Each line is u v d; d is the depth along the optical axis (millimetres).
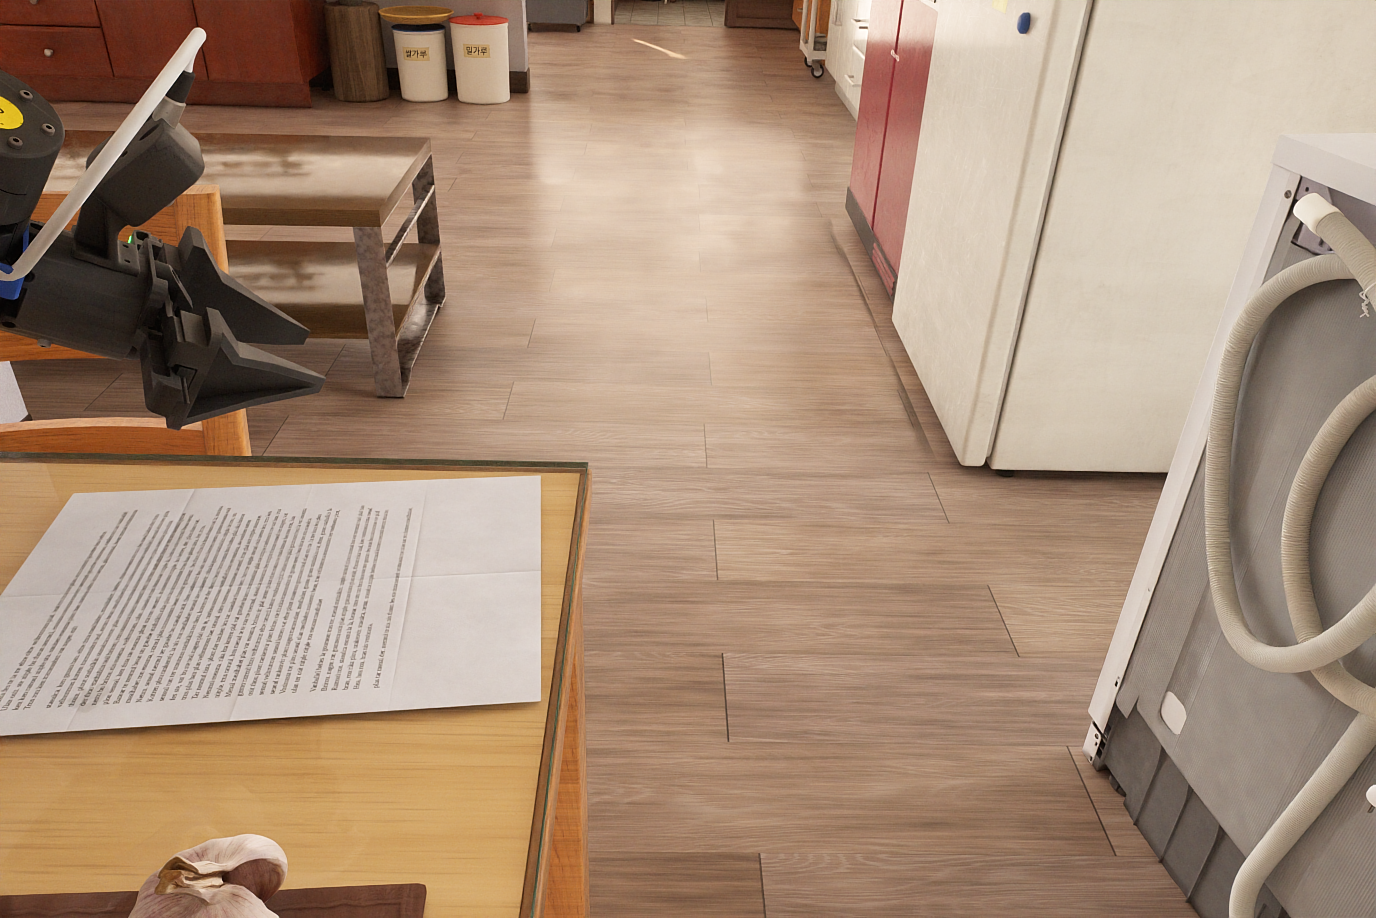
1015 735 1471
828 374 2468
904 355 2575
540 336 2607
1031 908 1230
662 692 1524
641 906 1216
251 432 2147
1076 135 1690
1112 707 1391
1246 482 1073
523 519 632
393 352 2224
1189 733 1196
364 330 2220
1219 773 1149
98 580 569
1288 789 1045
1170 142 1698
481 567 589
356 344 2533
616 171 3942
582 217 3445
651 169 3981
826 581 1768
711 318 2740
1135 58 1626
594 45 6382
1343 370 937
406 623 545
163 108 472
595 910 1210
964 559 1836
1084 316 1863
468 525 625
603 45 6392
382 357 2229
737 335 2650
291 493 649
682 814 1333
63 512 624
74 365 2388
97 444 919
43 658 514
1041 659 1613
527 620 550
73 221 845
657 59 6031
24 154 424
